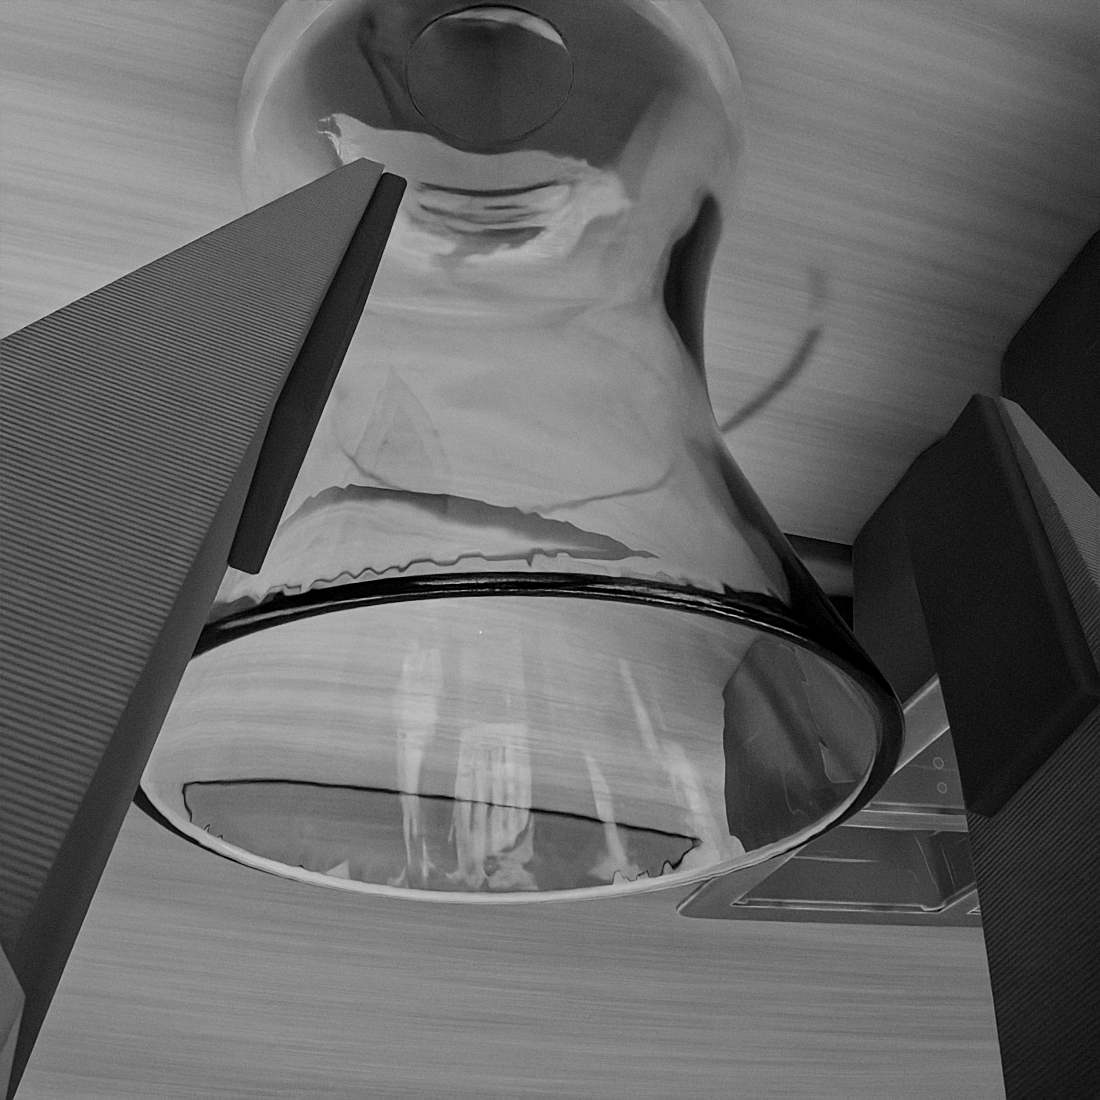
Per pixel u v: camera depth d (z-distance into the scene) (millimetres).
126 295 65
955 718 82
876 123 156
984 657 81
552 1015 294
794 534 228
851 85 151
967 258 173
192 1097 259
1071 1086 60
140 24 146
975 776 77
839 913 247
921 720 176
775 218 169
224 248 73
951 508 93
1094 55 146
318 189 85
